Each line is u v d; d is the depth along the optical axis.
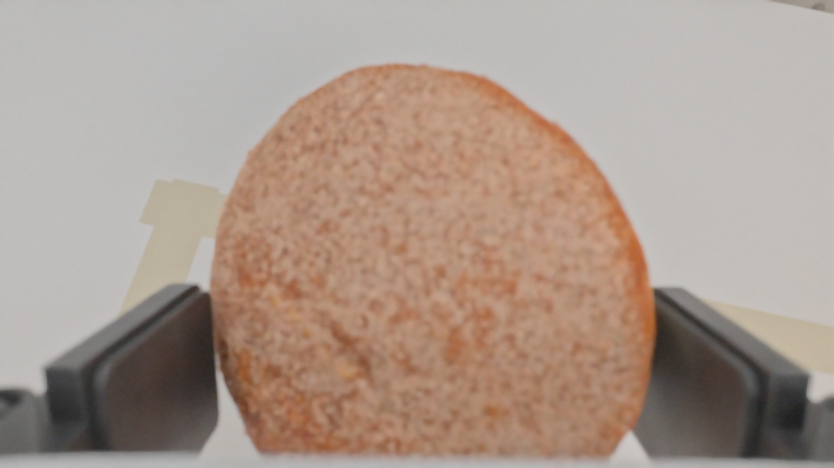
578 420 0.082
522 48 0.369
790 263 0.326
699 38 0.380
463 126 0.090
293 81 0.351
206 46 0.356
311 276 0.090
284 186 0.098
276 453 0.101
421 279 0.083
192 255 0.308
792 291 0.320
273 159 0.104
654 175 0.341
